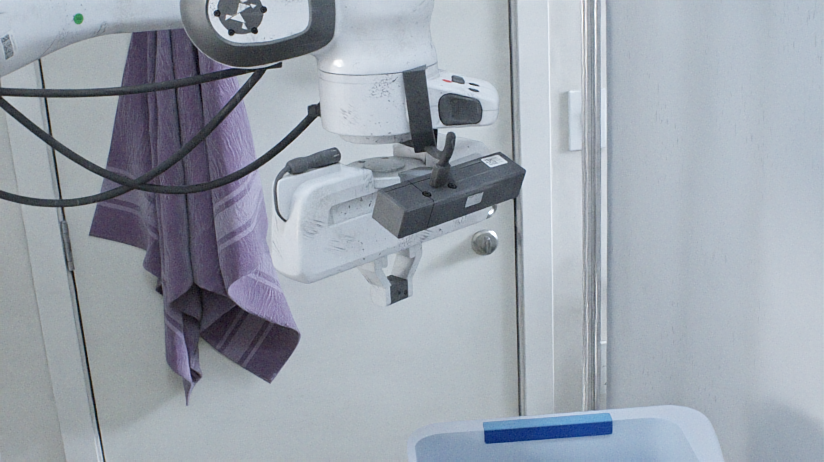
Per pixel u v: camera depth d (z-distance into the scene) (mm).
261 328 2220
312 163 851
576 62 2187
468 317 2313
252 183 2007
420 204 815
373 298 937
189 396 2217
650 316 1476
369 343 2284
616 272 1597
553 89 2194
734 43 1174
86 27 932
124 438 2236
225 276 1978
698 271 1318
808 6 1015
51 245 2069
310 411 2304
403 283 935
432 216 832
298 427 2310
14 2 862
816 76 1020
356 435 2344
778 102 1087
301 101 2101
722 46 1194
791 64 1055
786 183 1091
